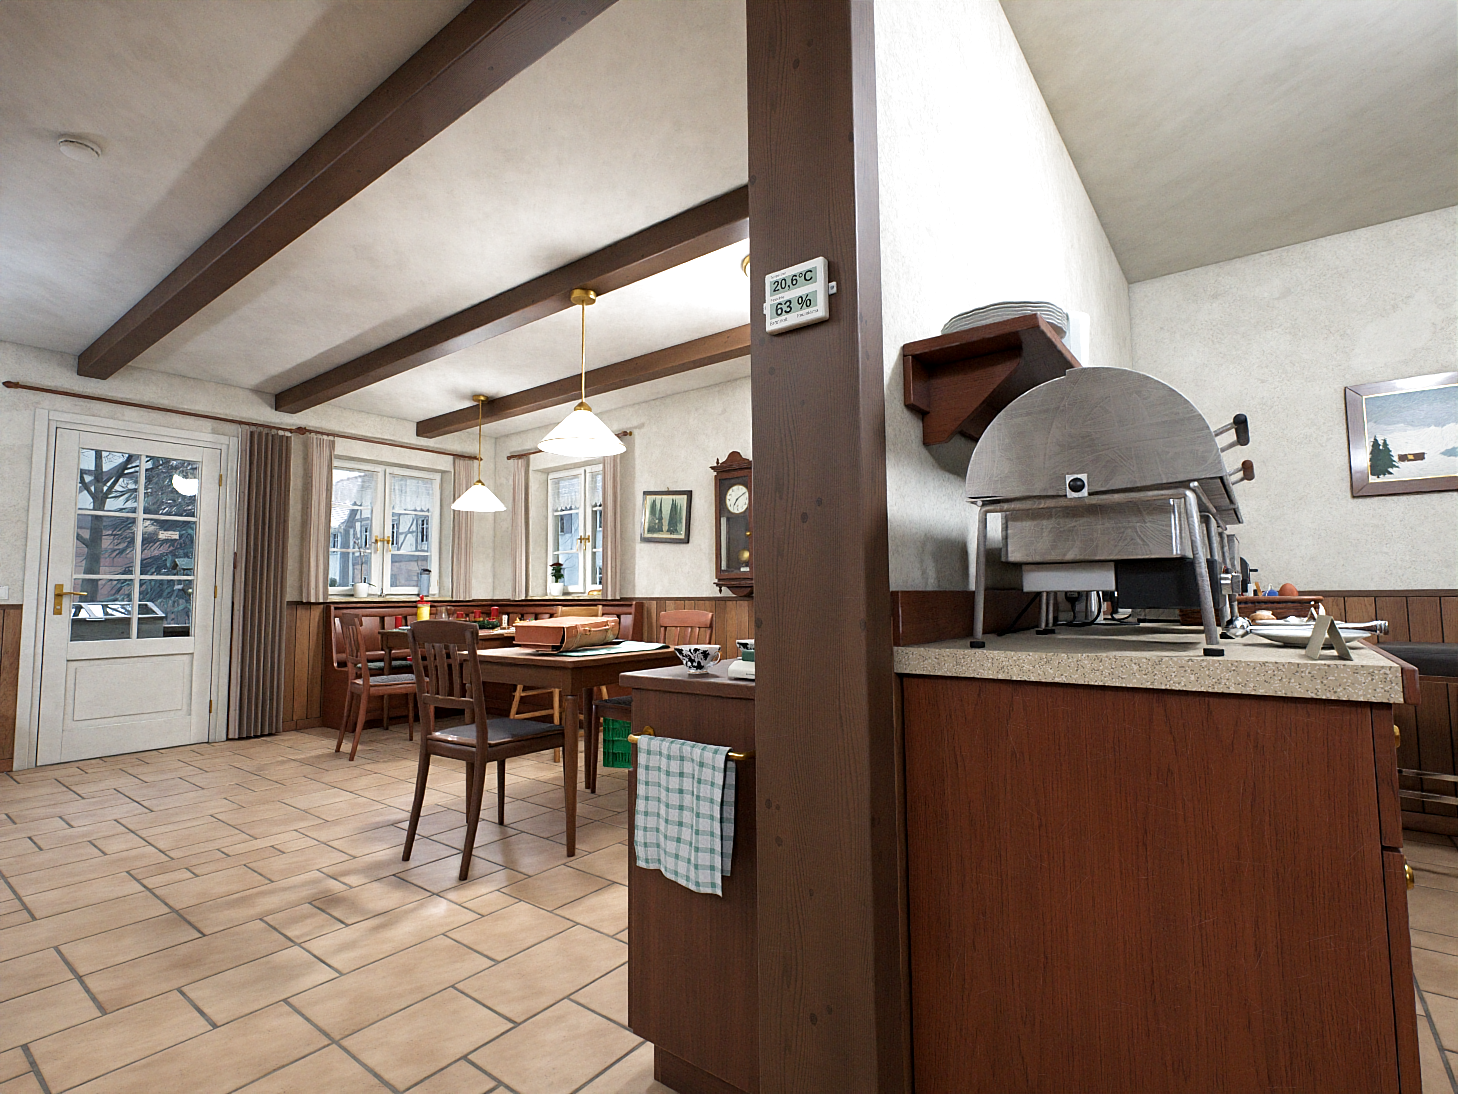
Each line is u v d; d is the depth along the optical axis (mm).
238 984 1812
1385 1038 773
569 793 2687
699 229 2821
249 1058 1519
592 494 6213
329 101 2217
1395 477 2942
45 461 4315
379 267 3329
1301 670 817
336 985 1803
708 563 5180
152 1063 1506
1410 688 761
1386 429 2966
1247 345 3288
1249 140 2458
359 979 1830
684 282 3523
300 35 1956
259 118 2291
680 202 2807
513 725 2823
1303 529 3130
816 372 1107
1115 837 939
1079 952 958
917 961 1093
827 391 1093
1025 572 1141
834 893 1041
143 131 2348
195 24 1915
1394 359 2978
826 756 1061
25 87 2142
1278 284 3230
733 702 1341
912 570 1214
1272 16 1927
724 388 5174
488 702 5919
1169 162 2579
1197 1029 875
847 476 1064
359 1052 1535
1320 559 3090
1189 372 3422
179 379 4885
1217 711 879
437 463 6385
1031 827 1003
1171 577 1023
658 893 1430
